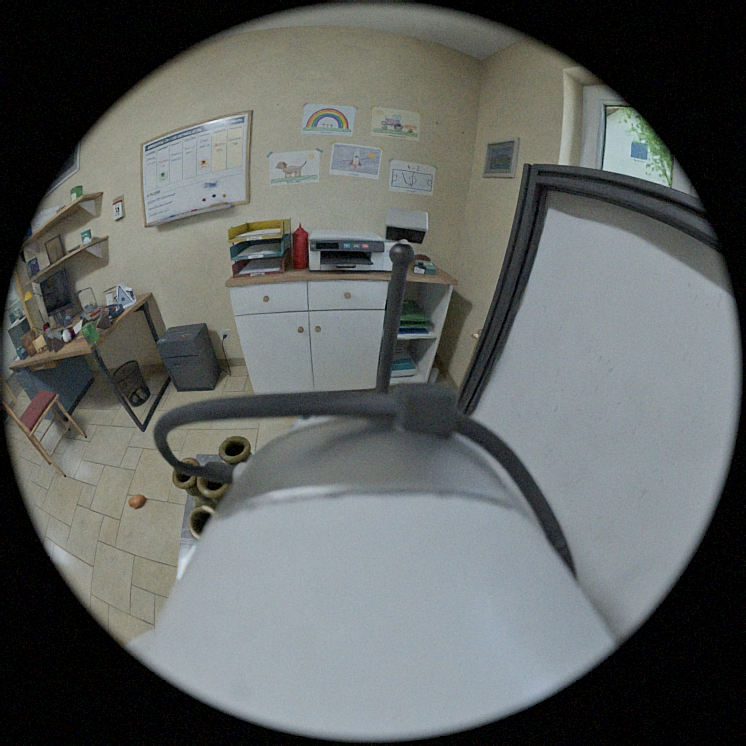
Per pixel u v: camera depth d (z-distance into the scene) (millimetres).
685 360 90
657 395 124
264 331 1197
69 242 667
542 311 284
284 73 582
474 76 659
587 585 146
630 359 157
